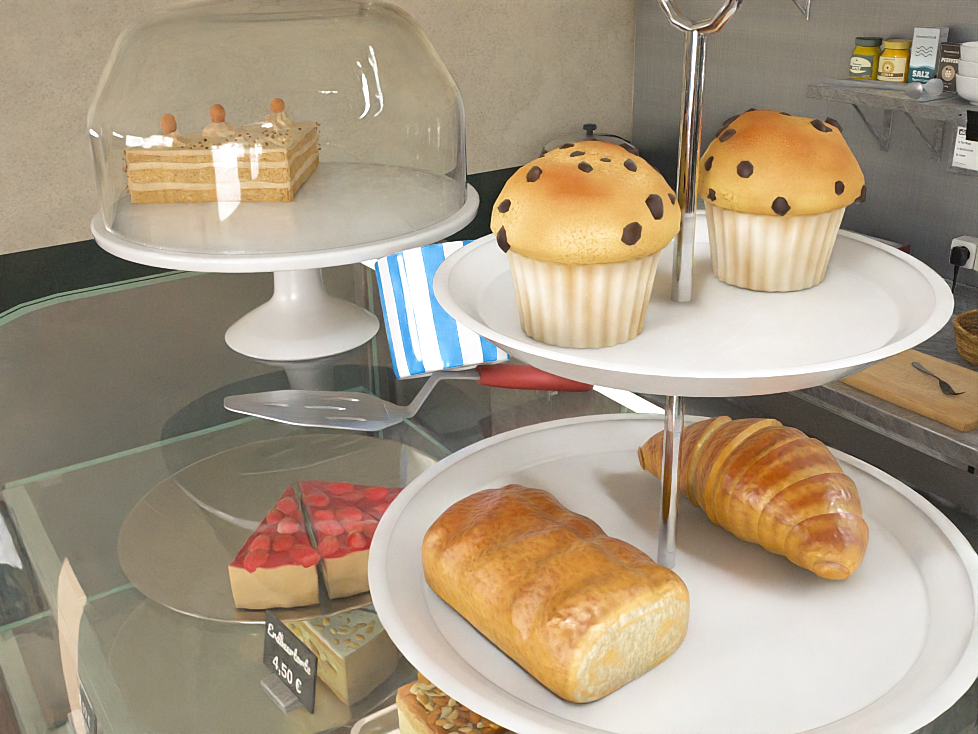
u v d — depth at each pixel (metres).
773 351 0.390
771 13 2.876
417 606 0.468
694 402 0.696
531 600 0.418
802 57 2.823
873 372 2.234
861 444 0.604
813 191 0.419
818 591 0.478
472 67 3.075
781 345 0.396
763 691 0.418
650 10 3.275
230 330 0.837
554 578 0.421
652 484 0.571
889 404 2.137
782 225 0.433
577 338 0.394
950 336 2.469
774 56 2.903
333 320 0.817
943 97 2.350
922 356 2.308
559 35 3.208
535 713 0.401
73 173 2.549
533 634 0.412
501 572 0.435
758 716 0.405
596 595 0.408
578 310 0.387
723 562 0.501
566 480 0.578
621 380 0.361
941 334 2.481
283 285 0.814
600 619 0.403
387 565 0.490
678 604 0.424
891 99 2.374
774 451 0.500
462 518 0.470
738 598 0.475
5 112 2.421
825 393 2.234
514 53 3.139
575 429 0.617
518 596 0.421
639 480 0.576
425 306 0.655
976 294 2.537
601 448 0.609
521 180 0.382
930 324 0.379
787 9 2.827
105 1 2.462
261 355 0.794
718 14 0.386
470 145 3.160
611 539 0.446
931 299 0.414
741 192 0.427
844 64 2.715
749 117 0.444
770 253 0.441
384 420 0.683
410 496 0.544
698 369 0.377
